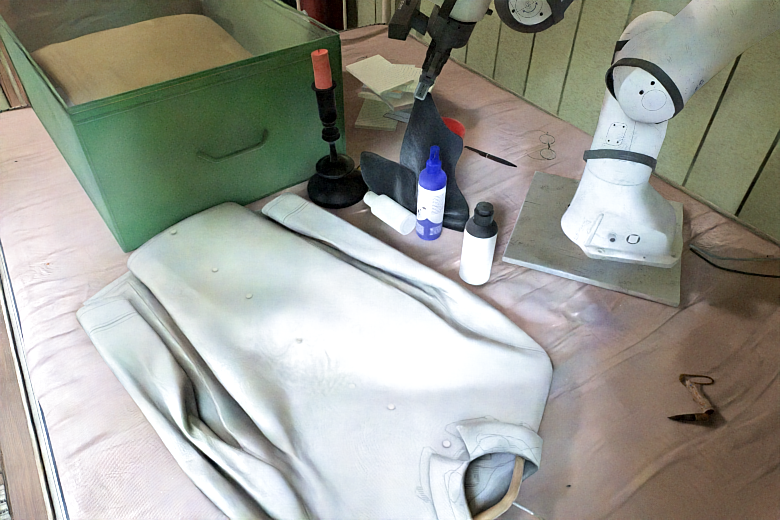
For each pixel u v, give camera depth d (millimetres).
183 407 776
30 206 1179
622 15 1317
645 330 946
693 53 793
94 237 1109
